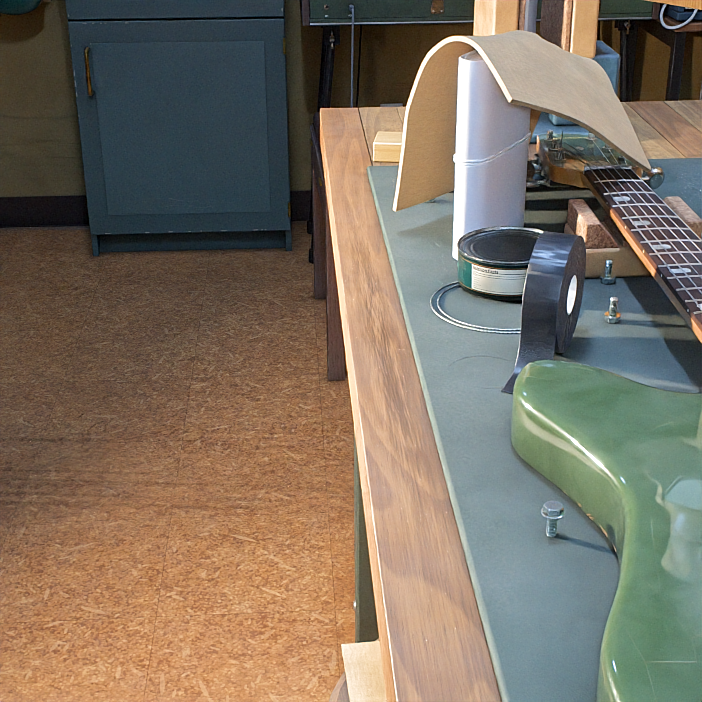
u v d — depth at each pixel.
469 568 0.626
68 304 3.280
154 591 2.105
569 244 0.821
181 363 2.939
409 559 0.644
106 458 2.524
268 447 2.561
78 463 2.506
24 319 3.189
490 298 0.943
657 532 0.573
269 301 3.290
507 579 0.614
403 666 0.566
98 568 2.168
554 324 0.814
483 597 0.600
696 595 0.529
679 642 0.500
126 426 2.650
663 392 0.705
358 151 1.366
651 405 0.691
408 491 0.706
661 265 0.859
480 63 0.950
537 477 0.704
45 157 3.776
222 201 3.545
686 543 0.565
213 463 2.502
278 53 3.371
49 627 2.018
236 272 3.489
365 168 1.305
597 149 1.174
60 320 3.182
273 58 3.376
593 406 0.690
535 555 0.633
